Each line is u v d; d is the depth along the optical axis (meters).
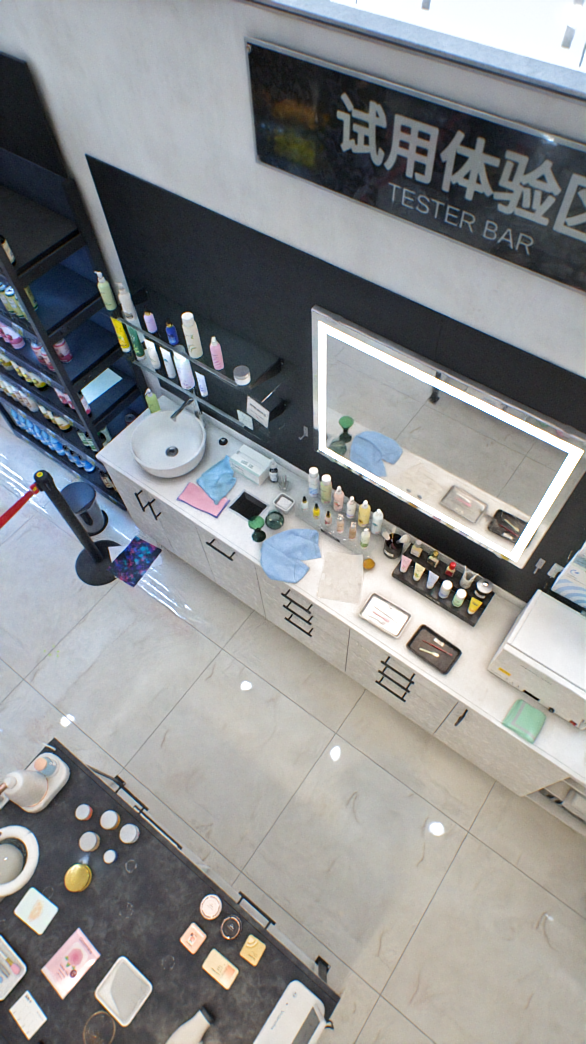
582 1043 2.540
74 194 2.359
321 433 2.521
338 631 2.791
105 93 1.917
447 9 1.176
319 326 2.039
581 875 2.845
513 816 2.976
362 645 2.727
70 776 2.310
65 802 2.264
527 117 1.236
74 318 2.676
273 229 1.899
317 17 1.268
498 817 2.976
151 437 3.089
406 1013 2.602
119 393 3.235
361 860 2.895
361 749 3.149
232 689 3.321
